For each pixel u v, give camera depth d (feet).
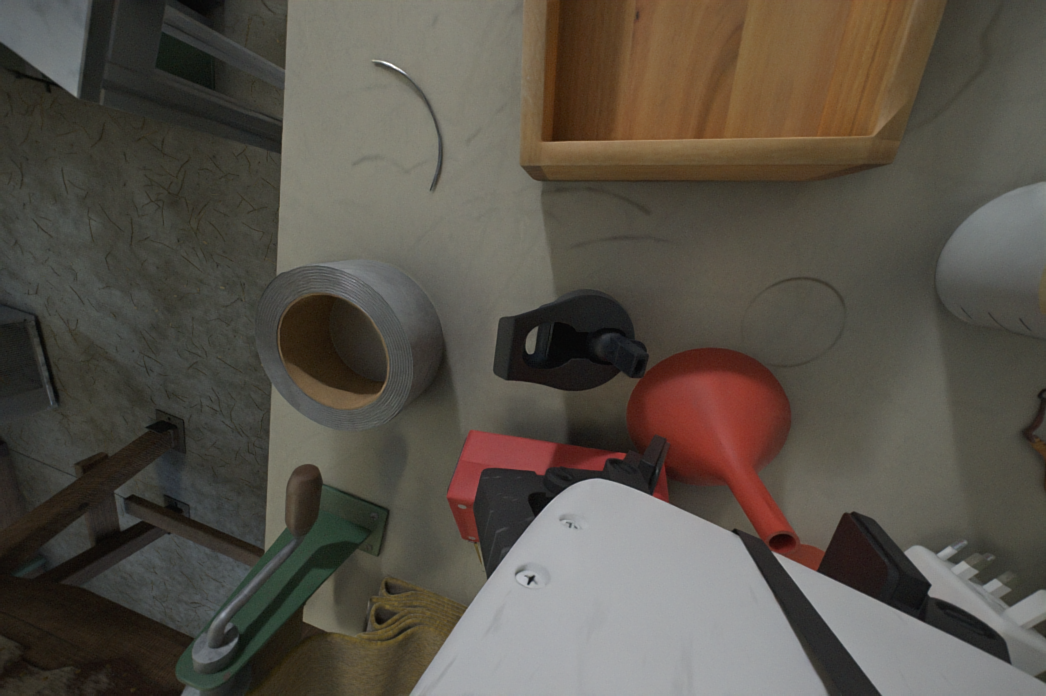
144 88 1.143
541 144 0.523
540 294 0.764
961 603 0.664
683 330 0.731
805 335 0.691
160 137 3.983
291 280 0.689
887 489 0.754
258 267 4.268
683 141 0.489
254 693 0.812
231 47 2.510
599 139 0.625
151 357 5.058
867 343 0.675
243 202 4.040
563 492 0.281
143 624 3.652
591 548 0.205
